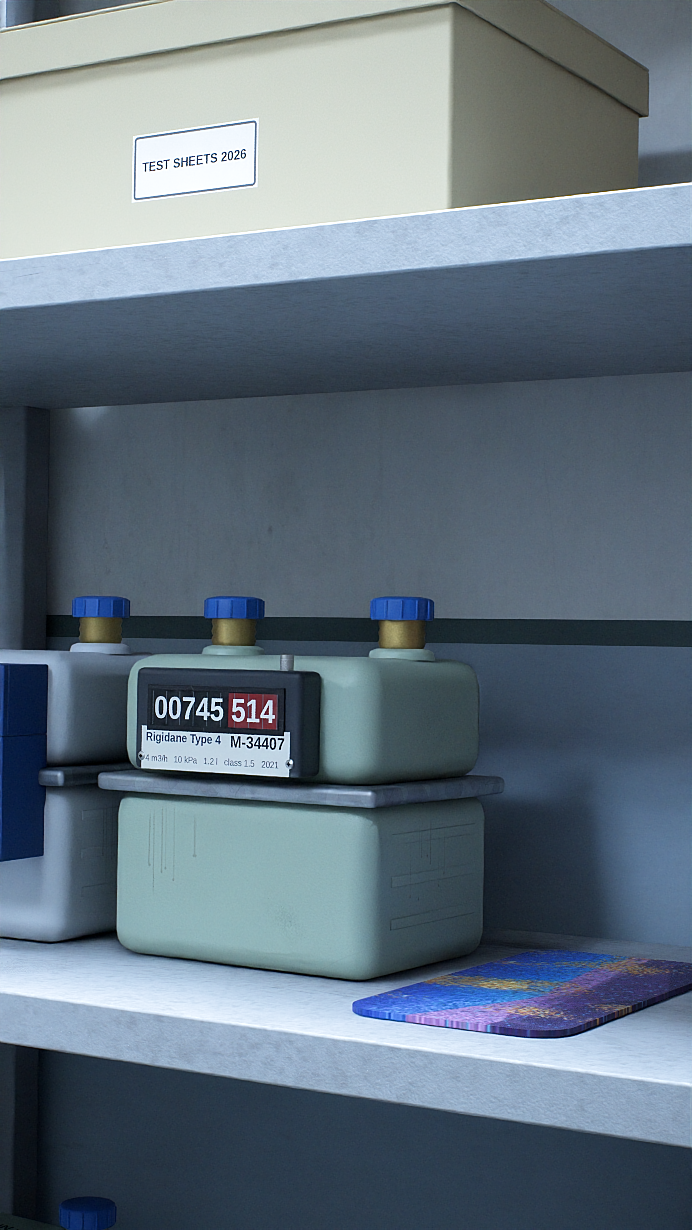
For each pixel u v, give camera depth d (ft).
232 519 5.075
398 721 3.878
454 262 3.221
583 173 4.005
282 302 3.576
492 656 4.683
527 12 3.749
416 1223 4.753
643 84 4.232
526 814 4.628
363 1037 3.293
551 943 4.368
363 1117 4.835
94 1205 4.432
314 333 3.930
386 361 4.305
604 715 4.533
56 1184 5.321
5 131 4.056
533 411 4.643
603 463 4.548
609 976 3.858
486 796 4.683
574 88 3.967
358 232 3.316
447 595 4.749
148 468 5.217
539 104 3.829
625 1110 3.033
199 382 4.707
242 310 3.670
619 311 3.612
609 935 4.513
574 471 4.585
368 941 3.793
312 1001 3.616
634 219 3.060
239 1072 3.400
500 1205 4.639
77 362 4.398
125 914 4.094
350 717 3.816
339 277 3.335
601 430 4.553
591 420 4.566
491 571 4.690
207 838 3.983
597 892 4.531
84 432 5.330
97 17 3.921
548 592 4.612
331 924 3.816
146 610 5.209
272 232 3.405
